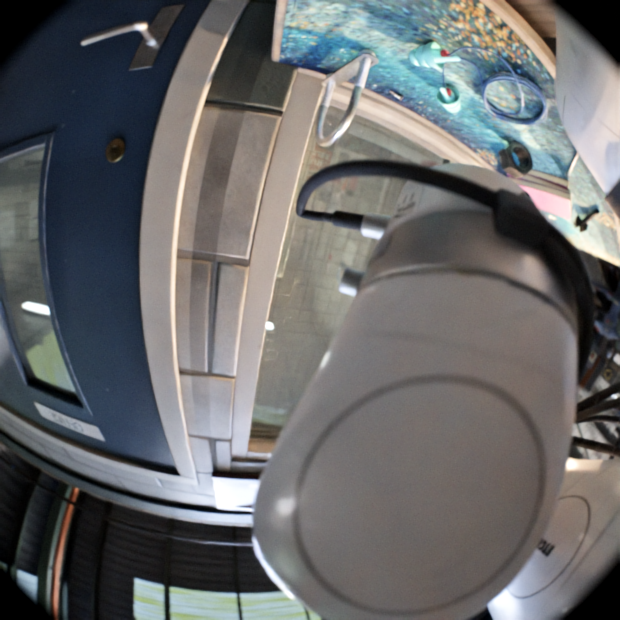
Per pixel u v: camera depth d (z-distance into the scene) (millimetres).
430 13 58
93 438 457
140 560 1907
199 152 244
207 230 297
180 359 383
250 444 592
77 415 408
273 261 347
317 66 195
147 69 156
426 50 100
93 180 217
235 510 781
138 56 134
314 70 206
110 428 444
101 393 388
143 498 660
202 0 101
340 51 154
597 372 1425
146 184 235
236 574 2491
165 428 441
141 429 457
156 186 240
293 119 254
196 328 362
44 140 140
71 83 108
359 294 62
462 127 230
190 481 577
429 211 52
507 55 60
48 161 165
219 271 327
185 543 2756
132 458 517
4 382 302
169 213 261
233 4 115
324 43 143
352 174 56
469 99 159
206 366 400
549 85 57
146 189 238
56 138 153
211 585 2128
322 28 117
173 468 557
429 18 65
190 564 2384
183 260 309
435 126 267
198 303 343
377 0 62
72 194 213
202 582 2126
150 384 399
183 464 522
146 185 235
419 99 209
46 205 200
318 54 167
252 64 193
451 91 152
